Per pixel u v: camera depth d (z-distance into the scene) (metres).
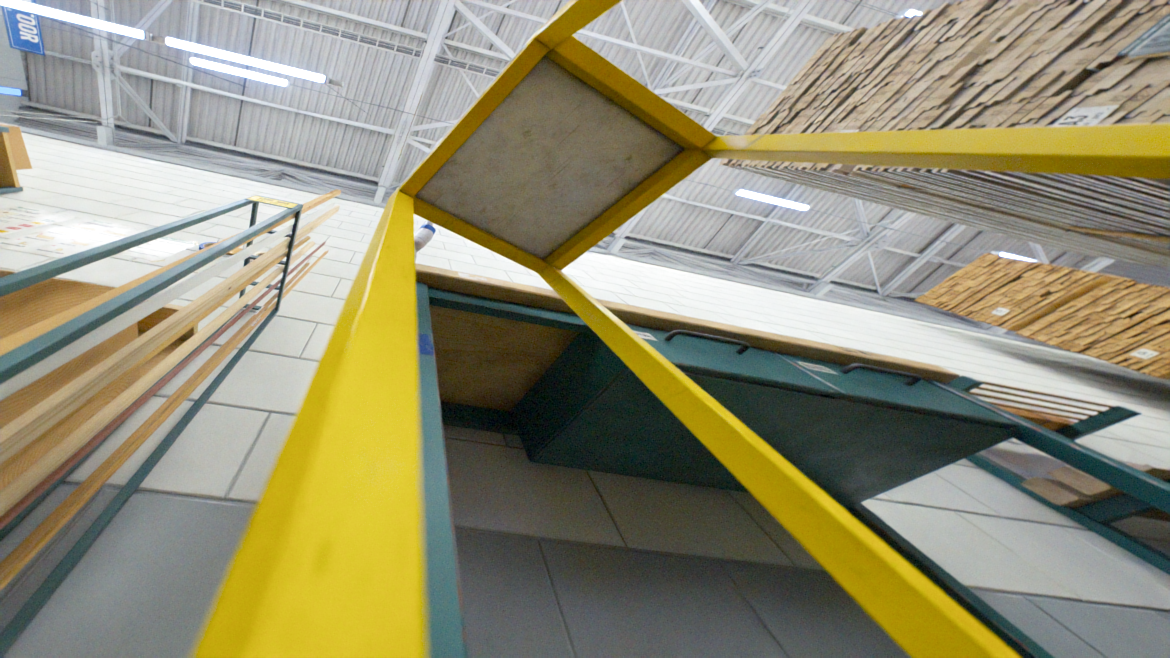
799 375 0.608
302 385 0.845
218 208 0.722
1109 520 0.969
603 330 0.398
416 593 0.061
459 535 0.592
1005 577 0.760
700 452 0.666
